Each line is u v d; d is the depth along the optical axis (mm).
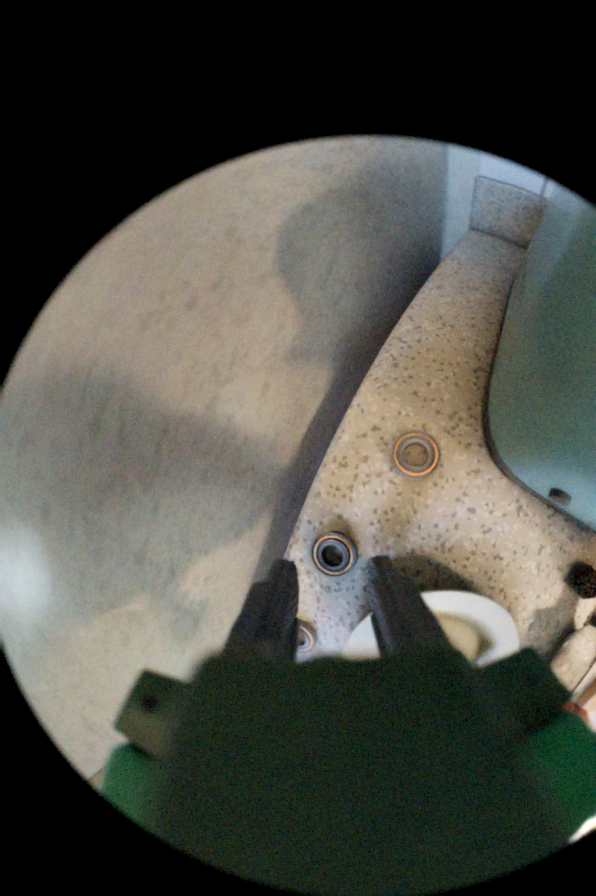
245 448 112
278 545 216
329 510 143
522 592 126
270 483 155
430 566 135
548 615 123
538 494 115
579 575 105
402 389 128
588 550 114
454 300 112
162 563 80
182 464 75
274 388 107
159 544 75
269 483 154
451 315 115
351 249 67
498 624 112
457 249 98
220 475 102
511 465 102
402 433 124
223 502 114
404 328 123
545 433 62
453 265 104
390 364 128
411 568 137
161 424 55
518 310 63
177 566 92
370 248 75
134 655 60
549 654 124
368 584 115
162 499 70
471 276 104
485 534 128
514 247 79
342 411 209
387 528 138
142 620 69
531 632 126
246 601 69
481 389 119
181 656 106
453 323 116
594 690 102
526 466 89
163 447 61
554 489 84
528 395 63
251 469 126
